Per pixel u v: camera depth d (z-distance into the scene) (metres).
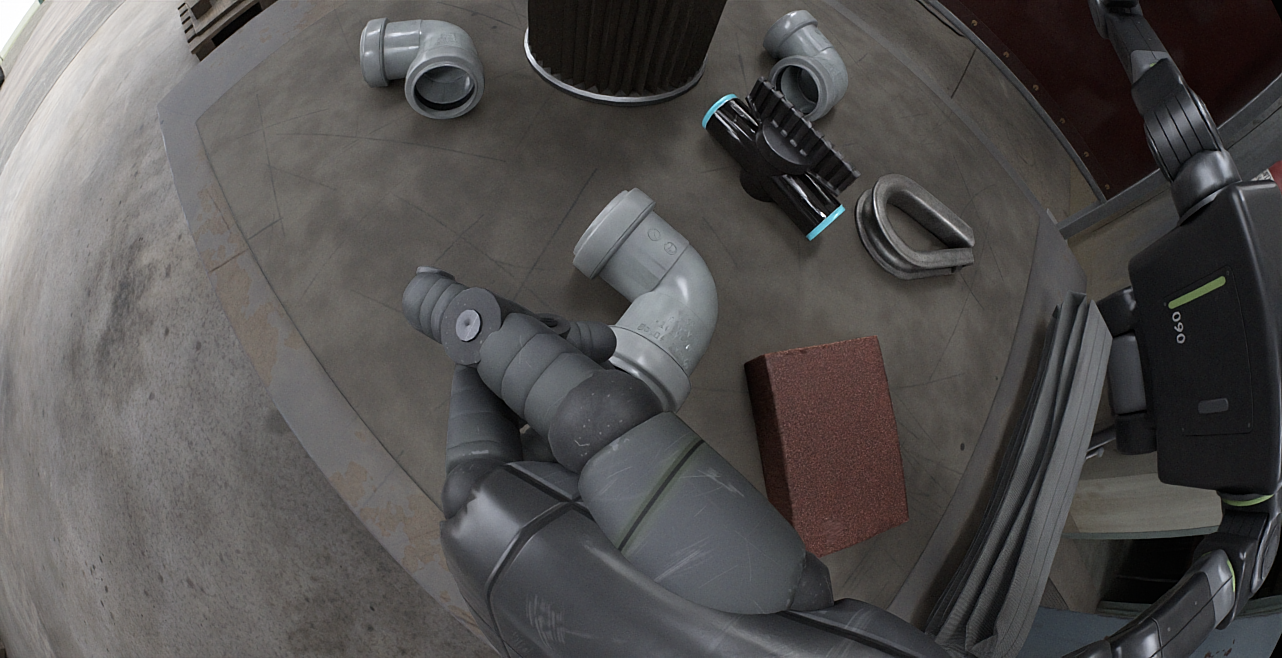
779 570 0.058
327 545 0.655
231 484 0.637
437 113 0.222
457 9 0.261
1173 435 0.209
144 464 0.578
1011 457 0.228
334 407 0.189
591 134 0.243
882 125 0.291
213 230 0.198
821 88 0.234
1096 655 0.112
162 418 0.624
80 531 0.424
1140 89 0.199
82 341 0.580
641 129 0.249
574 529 0.064
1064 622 0.342
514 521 0.065
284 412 0.183
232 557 0.591
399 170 0.219
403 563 0.176
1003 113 1.422
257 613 0.569
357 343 0.192
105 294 0.638
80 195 0.659
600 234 0.179
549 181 0.231
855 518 0.182
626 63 0.224
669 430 0.073
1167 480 0.210
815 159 0.203
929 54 1.404
